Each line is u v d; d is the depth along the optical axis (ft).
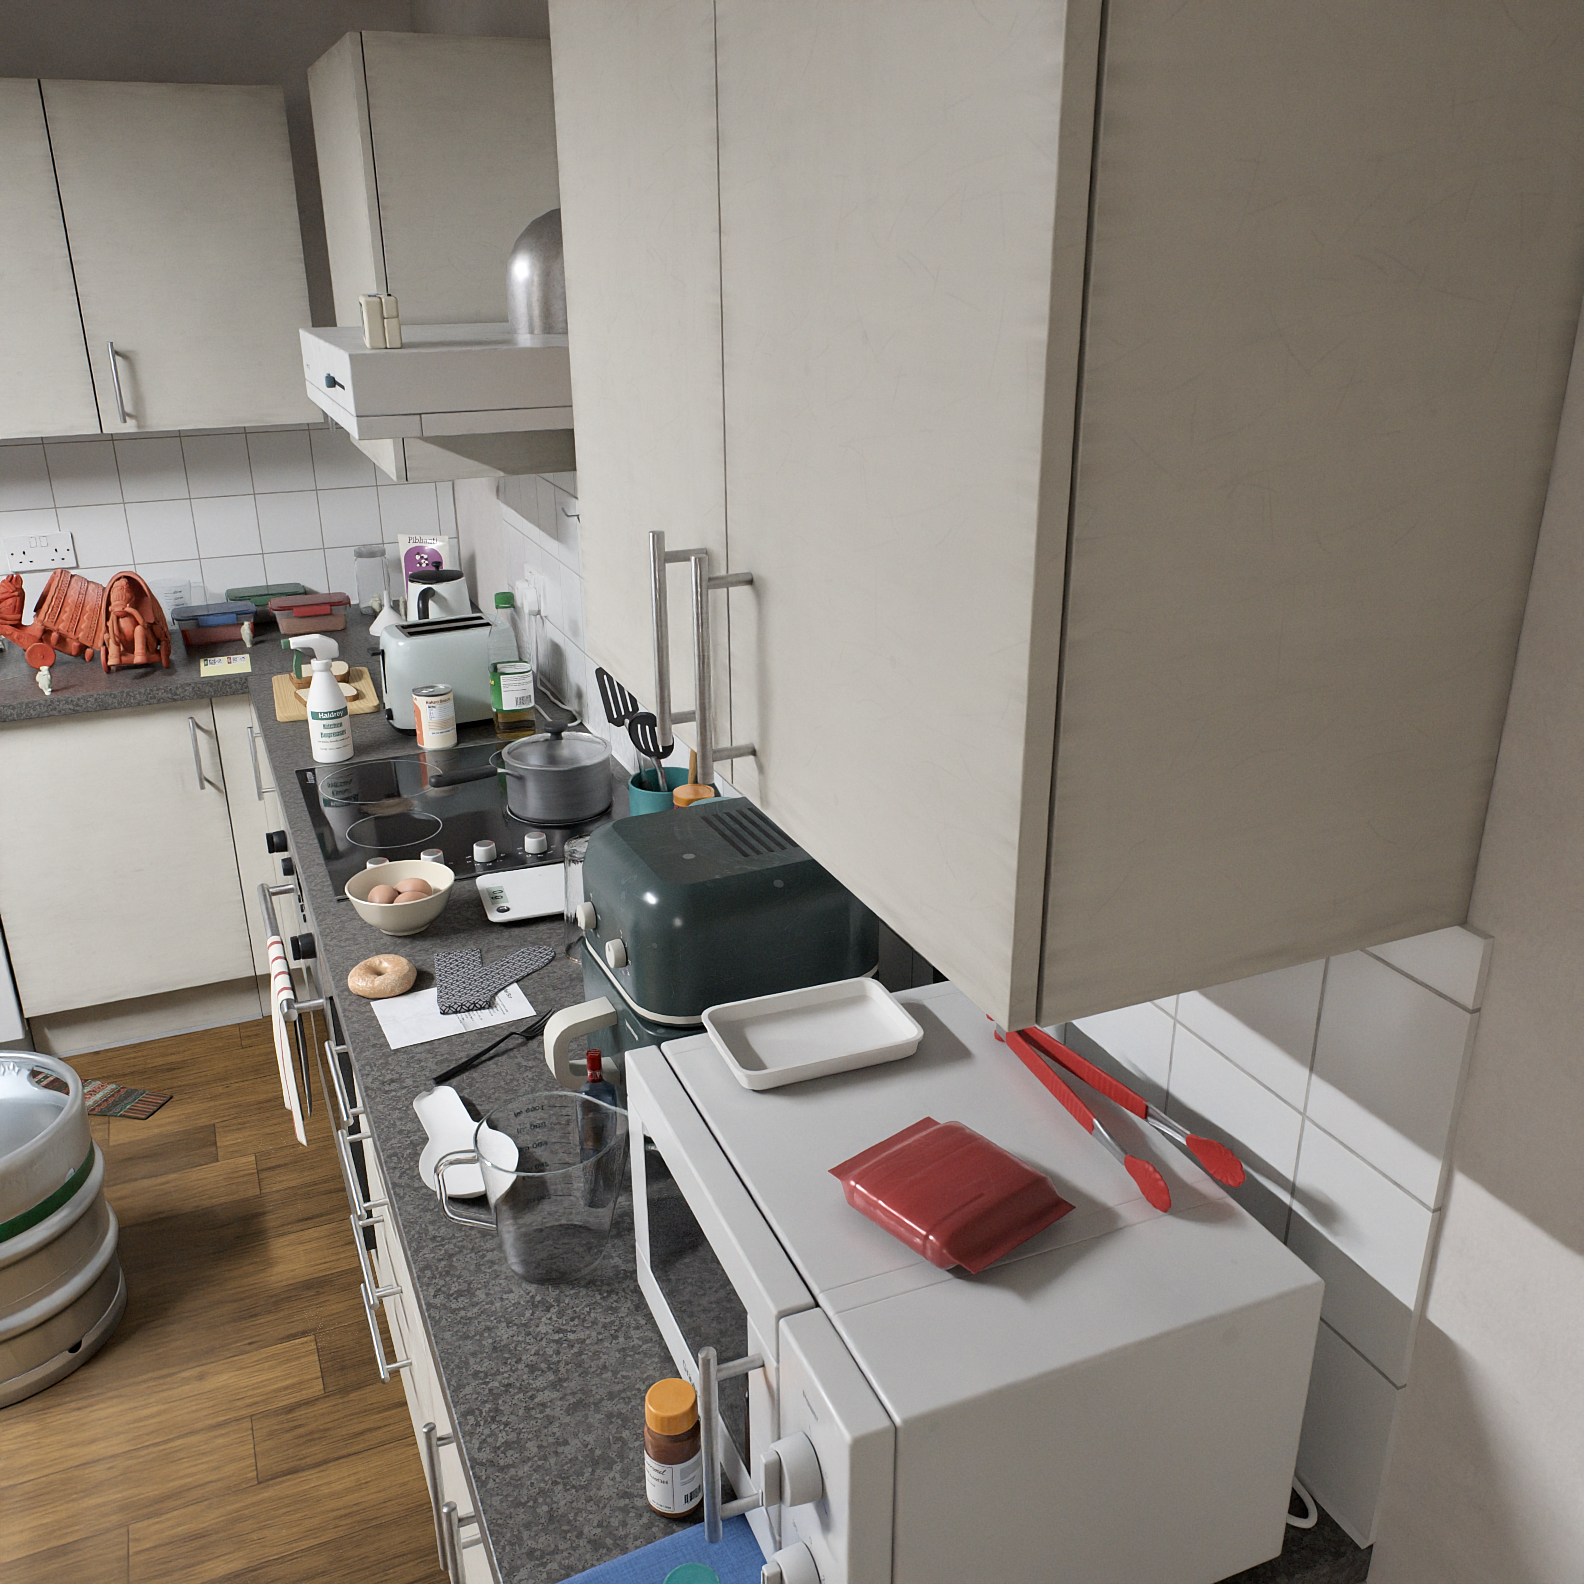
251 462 11.671
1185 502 2.275
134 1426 7.636
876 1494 2.758
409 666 8.899
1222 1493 3.194
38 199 9.635
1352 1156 3.291
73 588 10.544
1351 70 2.130
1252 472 2.308
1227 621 2.392
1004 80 2.084
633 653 4.291
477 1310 4.226
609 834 4.993
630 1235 4.539
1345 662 2.531
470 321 8.026
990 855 2.473
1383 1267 3.253
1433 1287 3.155
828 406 2.793
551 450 8.450
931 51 2.253
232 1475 7.331
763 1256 3.169
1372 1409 3.360
